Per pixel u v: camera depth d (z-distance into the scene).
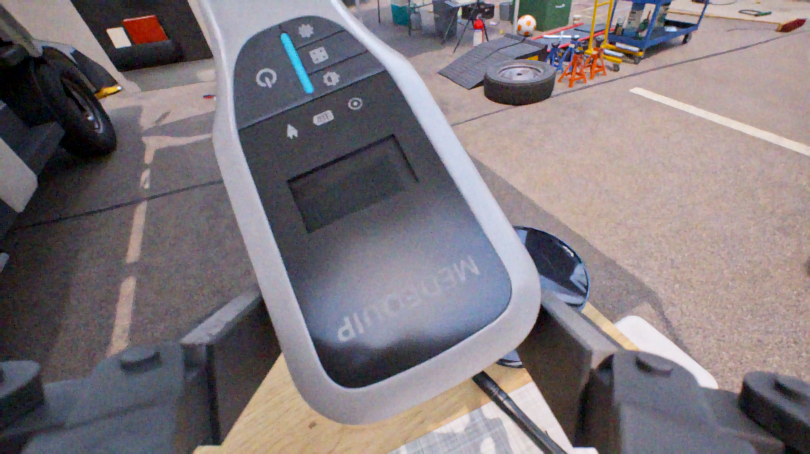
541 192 1.966
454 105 2.930
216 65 0.102
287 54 0.098
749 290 1.383
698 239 1.600
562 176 2.055
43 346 1.539
